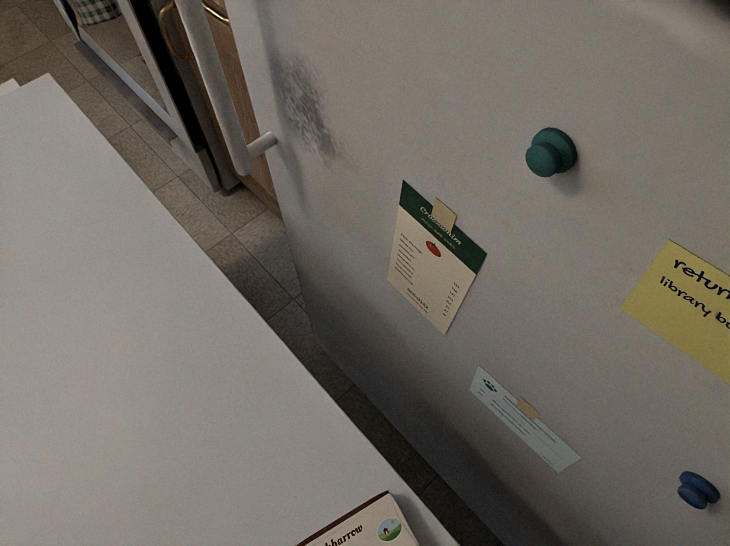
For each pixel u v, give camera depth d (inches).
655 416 15.11
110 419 22.78
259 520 20.83
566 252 13.55
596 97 9.96
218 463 21.87
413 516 20.86
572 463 21.86
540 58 10.39
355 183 21.06
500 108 12.12
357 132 18.22
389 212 20.31
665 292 11.71
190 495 21.29
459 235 17.18
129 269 26.37
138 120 70.72
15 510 21.07
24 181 29.11
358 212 22.74
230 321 24.96
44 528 20.75
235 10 19.58
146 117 58.62
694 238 10.26
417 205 18.11
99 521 20.85
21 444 22.30
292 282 58.70
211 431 22.50
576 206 12.22
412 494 21.25
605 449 18.83
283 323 56.32
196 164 59.67
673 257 10.91
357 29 14.46
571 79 10.14
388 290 26.13
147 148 68.32
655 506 18.62
